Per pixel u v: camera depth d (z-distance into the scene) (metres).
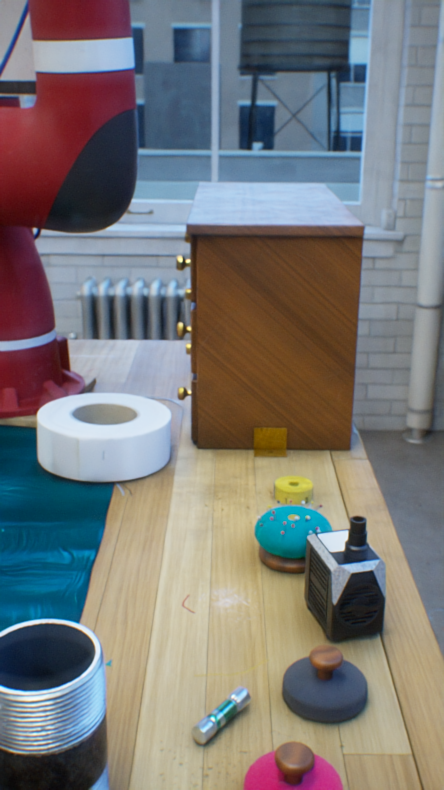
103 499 0.936
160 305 3.226
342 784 0.538
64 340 1.231
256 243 0.986
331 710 0.604
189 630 0.712
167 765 0.570
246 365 1.035
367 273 3.413
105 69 0.899
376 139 3.362
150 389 1.283
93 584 0.777
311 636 0.706
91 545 0.842
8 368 1.143
